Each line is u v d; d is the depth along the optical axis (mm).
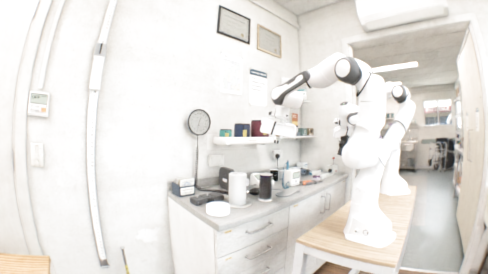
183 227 977
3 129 532
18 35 592
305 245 654
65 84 799
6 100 554
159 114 1170
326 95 1970
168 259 1068
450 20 1095
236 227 834
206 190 1210
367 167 724
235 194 995
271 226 988
